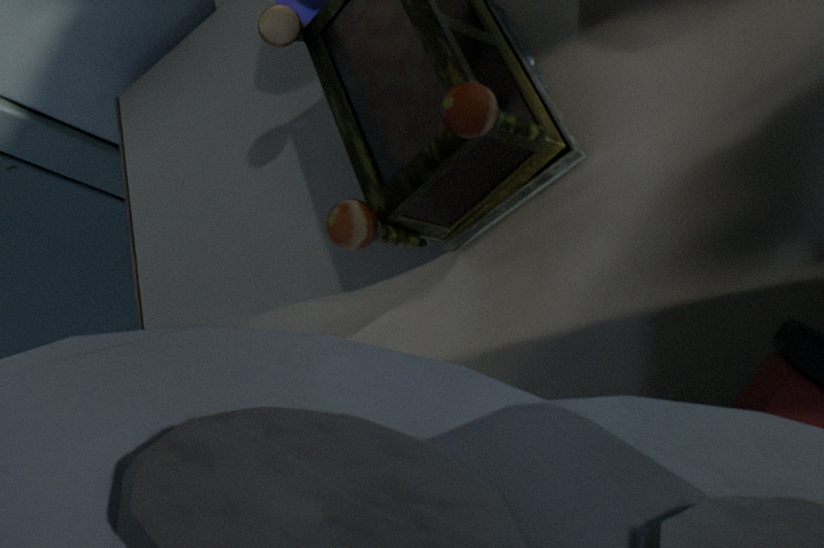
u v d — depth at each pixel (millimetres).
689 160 222
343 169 303
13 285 531
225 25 375
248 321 310
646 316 217
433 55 244
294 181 317
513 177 243
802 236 198
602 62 248
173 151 371
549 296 237
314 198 308
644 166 230
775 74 214
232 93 357
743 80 219
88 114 438
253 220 325
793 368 164
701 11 232
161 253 355
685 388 205
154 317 345
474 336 248
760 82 216
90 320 566
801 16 214
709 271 210
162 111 385
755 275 202
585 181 240
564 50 258
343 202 242
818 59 208
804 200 200
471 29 255
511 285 245
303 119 324
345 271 288
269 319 304
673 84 232
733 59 222
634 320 219
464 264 258
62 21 396
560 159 240
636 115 236
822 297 191
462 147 231
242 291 317
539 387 230
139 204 375
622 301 222
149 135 386
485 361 243
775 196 205
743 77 219
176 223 354
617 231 229
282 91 337
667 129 229
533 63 260
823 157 200
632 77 240
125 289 545
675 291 214
